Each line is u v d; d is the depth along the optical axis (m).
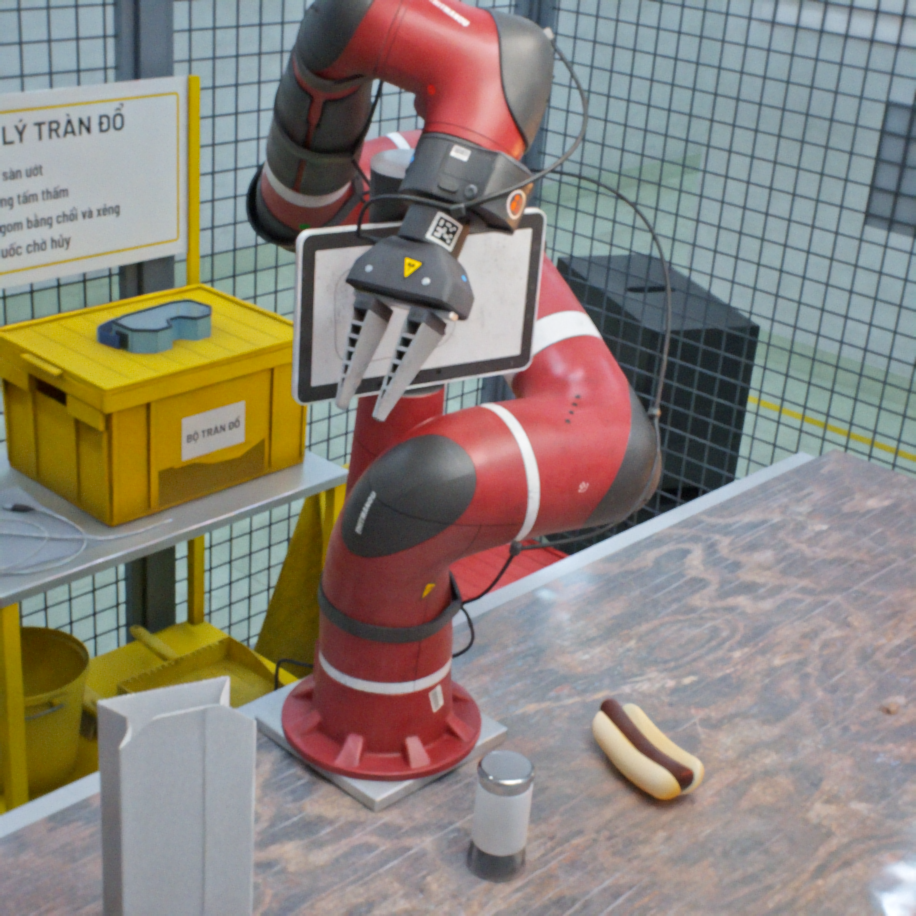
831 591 1.959
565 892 1.390
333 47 1.237
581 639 1.804
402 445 1.384
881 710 1.709
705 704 1.694
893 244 4.831
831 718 1.687
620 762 1.540
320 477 2.433
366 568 1.406
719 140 5.176
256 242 2.755
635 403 1.474
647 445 1.448
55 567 2.103
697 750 1.612
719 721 1.665
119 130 2.385
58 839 1.406
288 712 1.575
